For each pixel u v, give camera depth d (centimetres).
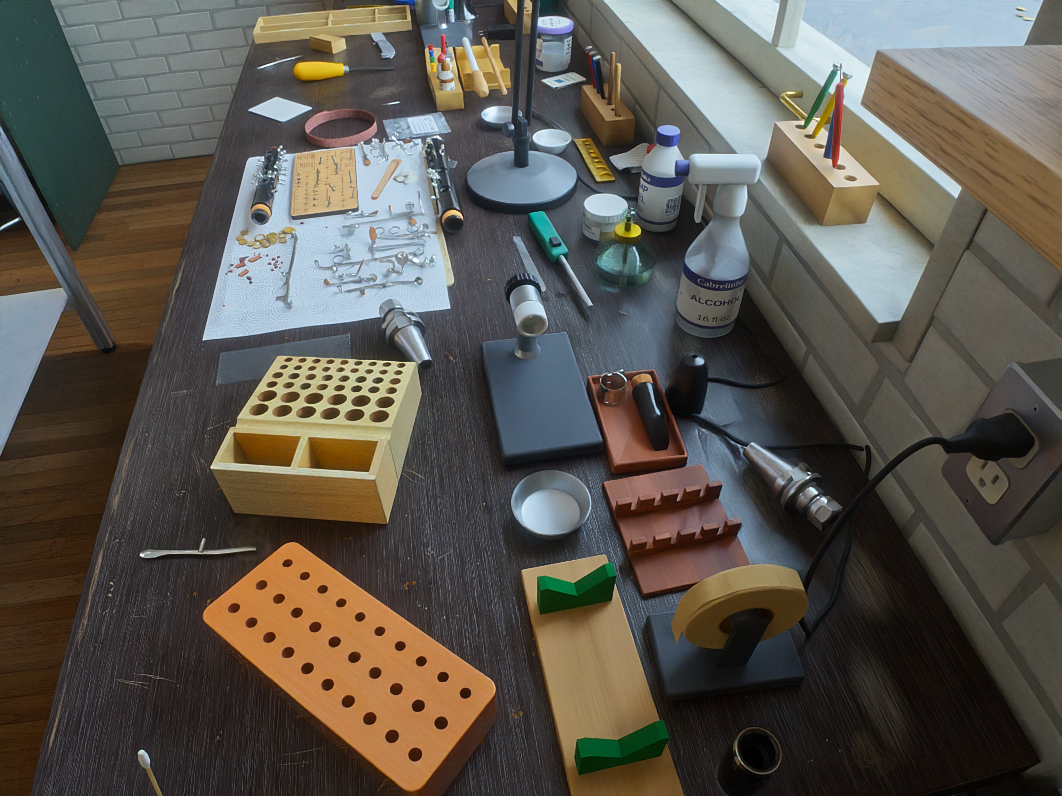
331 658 48.4
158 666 53.4
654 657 53.3
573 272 89.5
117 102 280.8
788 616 48.3
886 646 54.1
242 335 81.3
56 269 188.2
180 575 59.1
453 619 56.3
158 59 272.4
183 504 64.4
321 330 81.9
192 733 49.8
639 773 46.8
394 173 107.5
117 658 53.8
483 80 124.3
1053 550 46.4
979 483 46.7
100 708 51.0
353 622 50.7
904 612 56.1
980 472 46.4
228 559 60.2
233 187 106.4
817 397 75.5
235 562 60.0
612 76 112.1
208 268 91.2
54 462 181.0
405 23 155.7
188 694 51.8
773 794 46.7
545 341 77.3
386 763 43.1
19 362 174.5
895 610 56.2
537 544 61.2
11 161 165.8
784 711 50.7
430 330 81.7
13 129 217.6
